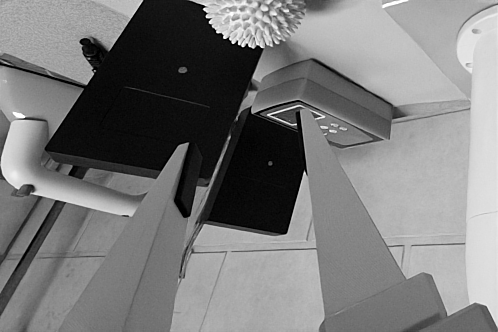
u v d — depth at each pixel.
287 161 0.558
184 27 0.350
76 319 0.090
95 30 0.413
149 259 0.105
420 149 0.666
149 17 0.340
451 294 0.522
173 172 0.137
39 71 0.521
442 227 0.576
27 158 0.495
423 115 0.705
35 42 0.437
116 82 0.307
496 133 0.280
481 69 0.324
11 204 1.207
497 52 0.317
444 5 0.327
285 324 0.614
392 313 0.081
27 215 1.231
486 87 0.308
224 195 0.484
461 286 0.521
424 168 0.643
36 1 0.377
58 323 0.884
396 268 0.094
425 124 0.689
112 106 0.299
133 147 0.293
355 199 0.116
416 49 0.414
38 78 0.520
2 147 1.217
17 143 0.493
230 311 0.677
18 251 1.148
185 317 0.718
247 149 0.522
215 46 0.356
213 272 0.743
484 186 0.266
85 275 0.931
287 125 0.472
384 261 0.096
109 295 0.095
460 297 0.515
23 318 0.959
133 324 0.091
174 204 0.128
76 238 1.035
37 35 0.425
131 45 0.323
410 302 0.082
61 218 1.130
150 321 0.098
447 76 0.422
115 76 0.308
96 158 0.280
